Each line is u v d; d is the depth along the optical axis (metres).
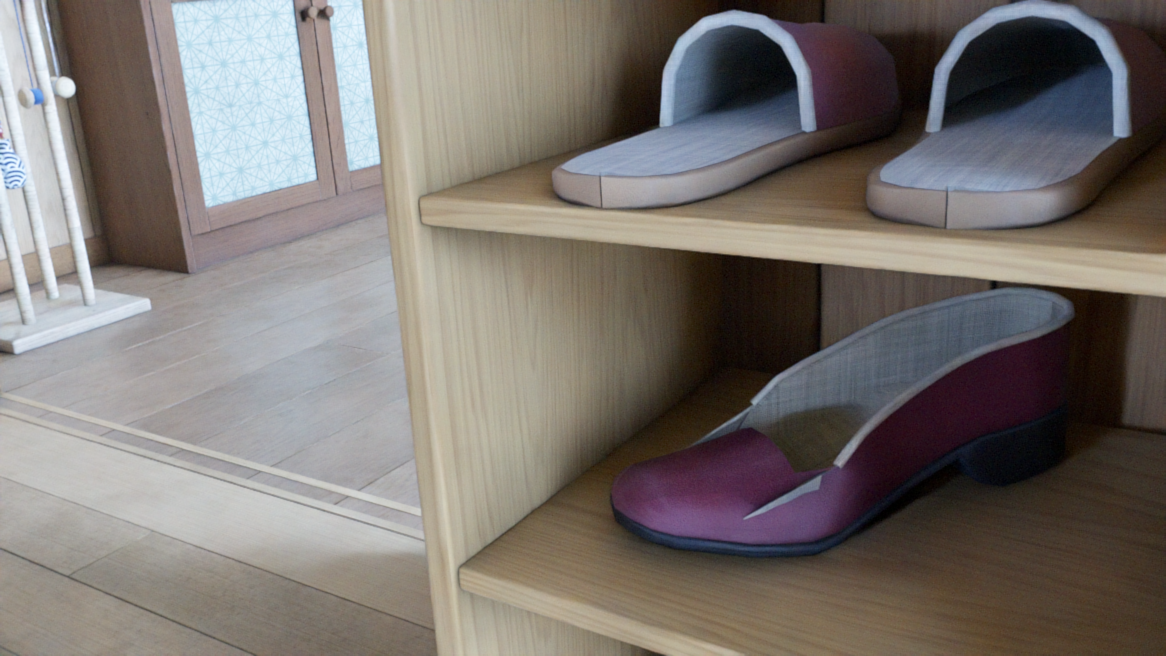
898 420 0.504
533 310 0.531
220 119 2.383
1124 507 0.521
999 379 0.523
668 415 0.659
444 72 0.452
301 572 1.129
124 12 2.212
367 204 2.826
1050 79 0.534
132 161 2.346
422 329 0.464
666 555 0.502
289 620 1.045
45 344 1.927
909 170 0.374
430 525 0.498
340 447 1.429
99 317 2.009
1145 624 0.431
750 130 0.480
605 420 0.605
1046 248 0.319
